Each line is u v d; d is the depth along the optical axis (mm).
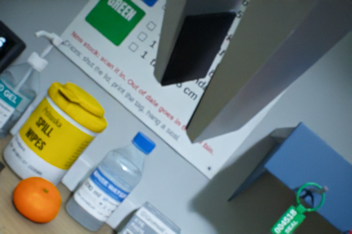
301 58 98
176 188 740
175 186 740
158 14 751
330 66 719
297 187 517
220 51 737
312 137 518
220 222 729
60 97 601
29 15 783
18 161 606
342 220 509
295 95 724
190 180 738
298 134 520
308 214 713
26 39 782
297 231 714
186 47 129
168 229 636
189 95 739
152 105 746
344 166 512
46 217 519
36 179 537
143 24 753
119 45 757
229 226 727
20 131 624
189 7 117
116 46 757
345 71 716
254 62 94
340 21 86
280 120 725
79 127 612
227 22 128
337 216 510
